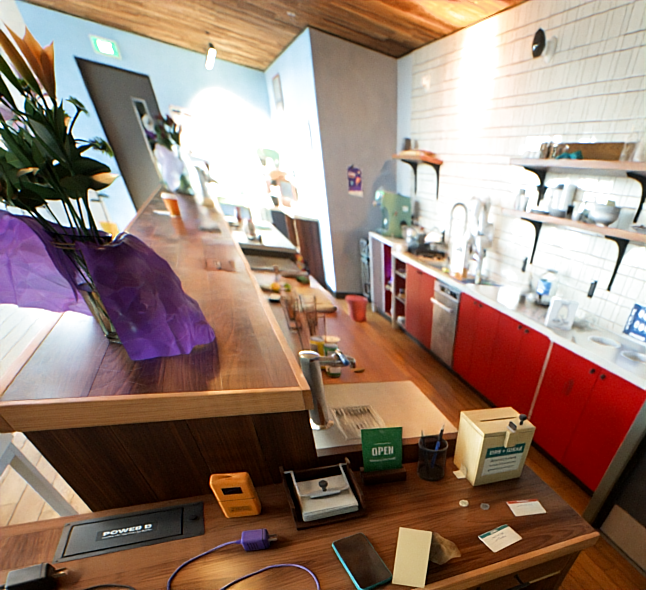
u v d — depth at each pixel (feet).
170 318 2.337
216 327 2.954
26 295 2.292
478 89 10.452
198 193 11.735
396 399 4.614
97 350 2.330
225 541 2.267
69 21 16.303
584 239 8.691
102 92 18.158
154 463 2.281
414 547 2.206
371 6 10.117
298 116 16.062
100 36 16.880
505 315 9.144
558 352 7.764
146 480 2.340
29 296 2.309
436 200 13.808
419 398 4.740
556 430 8.444
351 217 16.420
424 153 13.018
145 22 15.333
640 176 6.886
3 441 3.198
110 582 1.945
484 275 12.181
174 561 2.102
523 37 8.736
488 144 10.662
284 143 18.478
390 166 15.801
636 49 6.729
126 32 17.102
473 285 10.640
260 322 3.206
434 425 4.245
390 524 2.604
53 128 1.777
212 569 2.101
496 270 11.802
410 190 15.340
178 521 2.323
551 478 8.725
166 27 15.459
